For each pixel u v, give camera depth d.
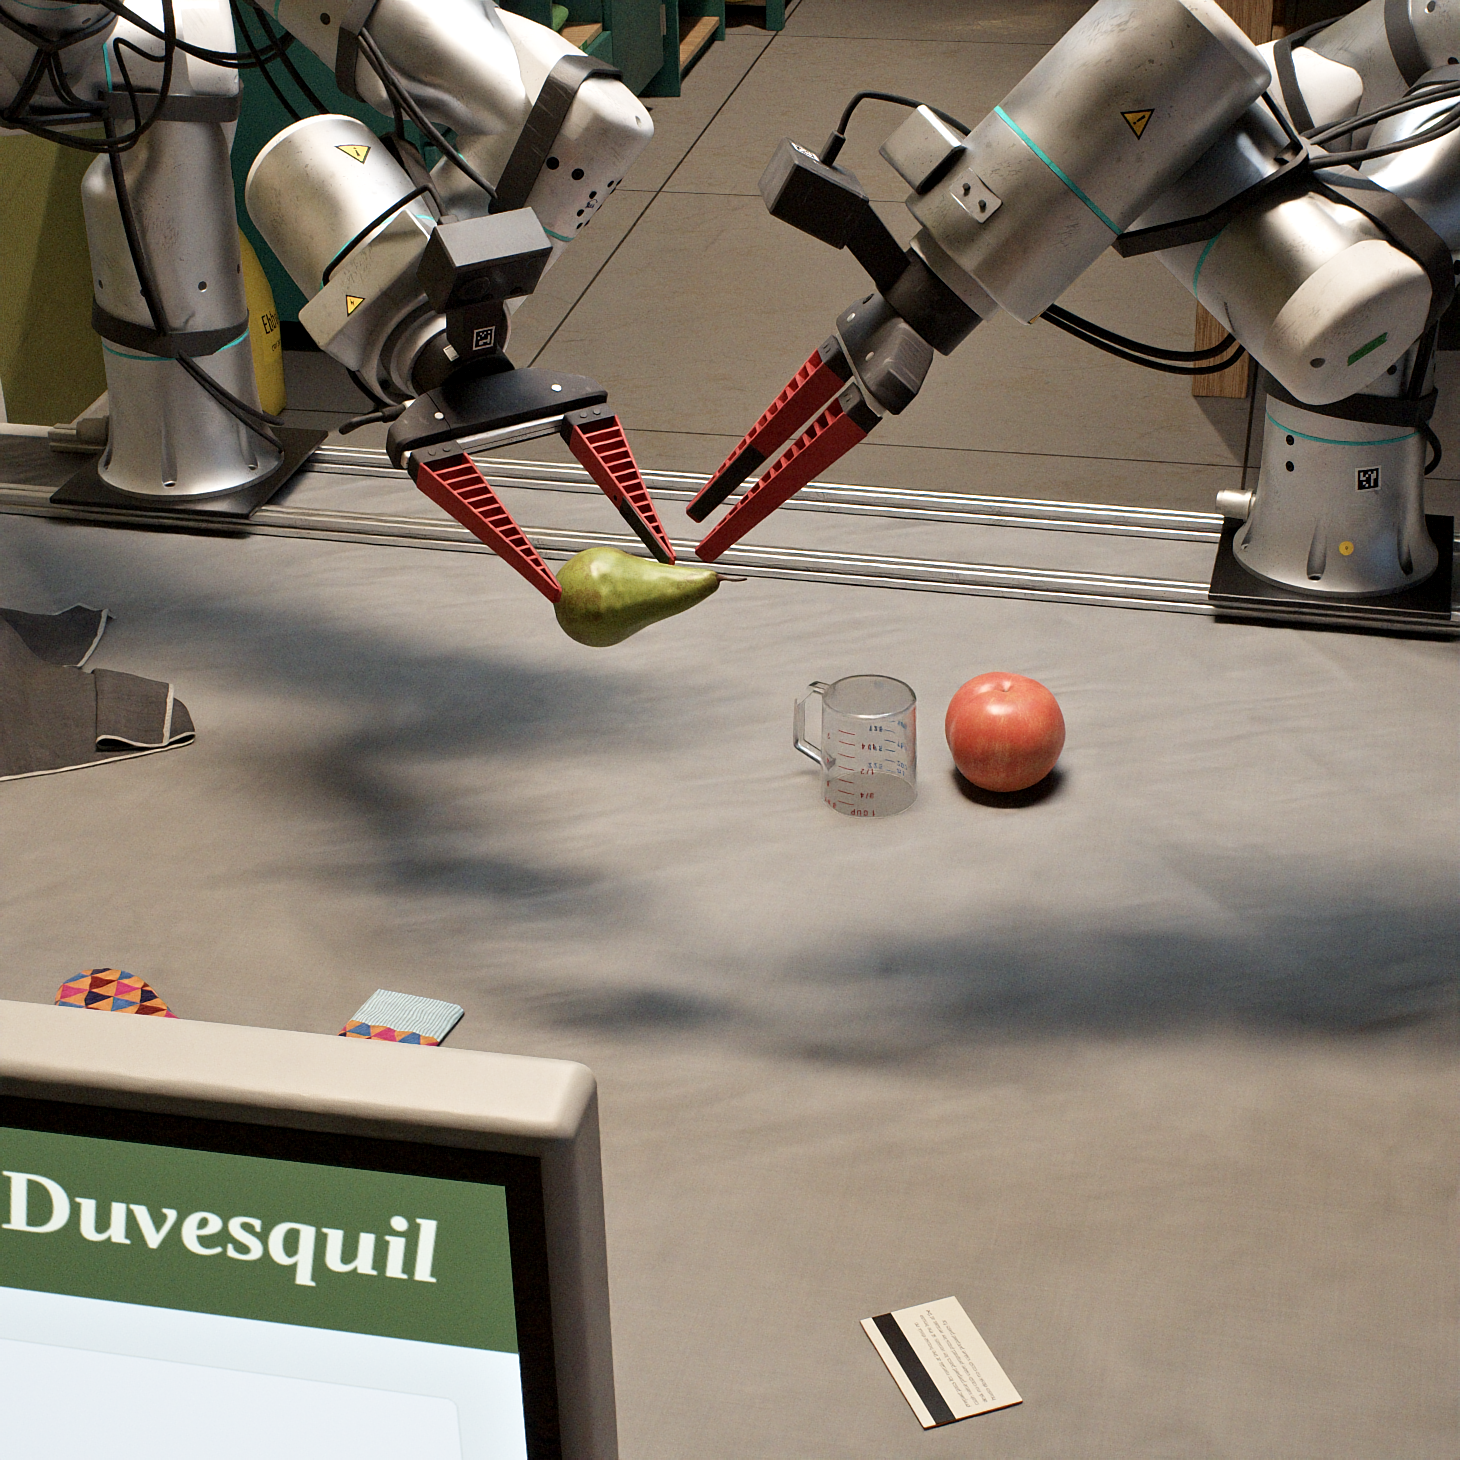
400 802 1.915
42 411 4.202
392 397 1.704
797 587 2.201
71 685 2.056
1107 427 4.405
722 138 5.843
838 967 1.722
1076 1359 1.402
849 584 2.204
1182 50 1.436
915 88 6.146
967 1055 1.637
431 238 1.585
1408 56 1.810
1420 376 2.036
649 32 5.858
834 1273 1.466
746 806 1.900
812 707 2.024
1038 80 1.470
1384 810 1.875
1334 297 1.465
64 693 2.049
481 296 1.610
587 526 2.314
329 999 1.704
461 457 1.615
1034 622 2.137
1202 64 1.438
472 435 1.632
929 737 1.980
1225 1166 1.538
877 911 1.778
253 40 4.447
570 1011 1.687
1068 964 1.719
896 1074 1.622
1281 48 1.893
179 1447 0.634
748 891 1.803
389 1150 0.578
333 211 1.699
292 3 1.769
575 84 1.732
